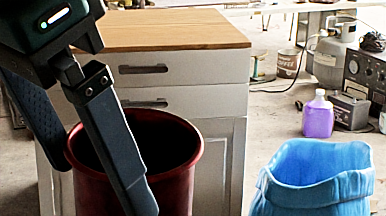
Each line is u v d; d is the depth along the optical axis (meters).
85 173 0.359
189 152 0.407
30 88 0.371
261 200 2.275
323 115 3.240
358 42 3.974
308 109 3.262
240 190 2.310
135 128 0.430
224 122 2.198
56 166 0.404
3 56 0.301
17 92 0.366
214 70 2.122
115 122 0.305
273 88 4.073
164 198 0.370
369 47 3.598
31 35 0.270
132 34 2.208
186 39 2.138
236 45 2.098
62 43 0.282
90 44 0.293
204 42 2.098
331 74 3.952
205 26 2.324
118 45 2.064
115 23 2.376
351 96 3.433
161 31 2.250
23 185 2.804
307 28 4.874
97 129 0.299
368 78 3.556
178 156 0.423
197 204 2.311
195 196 2.297
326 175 2.492
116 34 2.209
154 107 2.106
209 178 2.275
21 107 0.375
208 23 2.371
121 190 0.329
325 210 2.120
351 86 3.702
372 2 4.509
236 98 2.171
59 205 2.251
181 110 2.163
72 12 0.280
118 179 0.321
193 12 2.566
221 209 2.338
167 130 0.423
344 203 2.123
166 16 2.493
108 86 0.293
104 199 0.368
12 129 3.425
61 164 0.405
